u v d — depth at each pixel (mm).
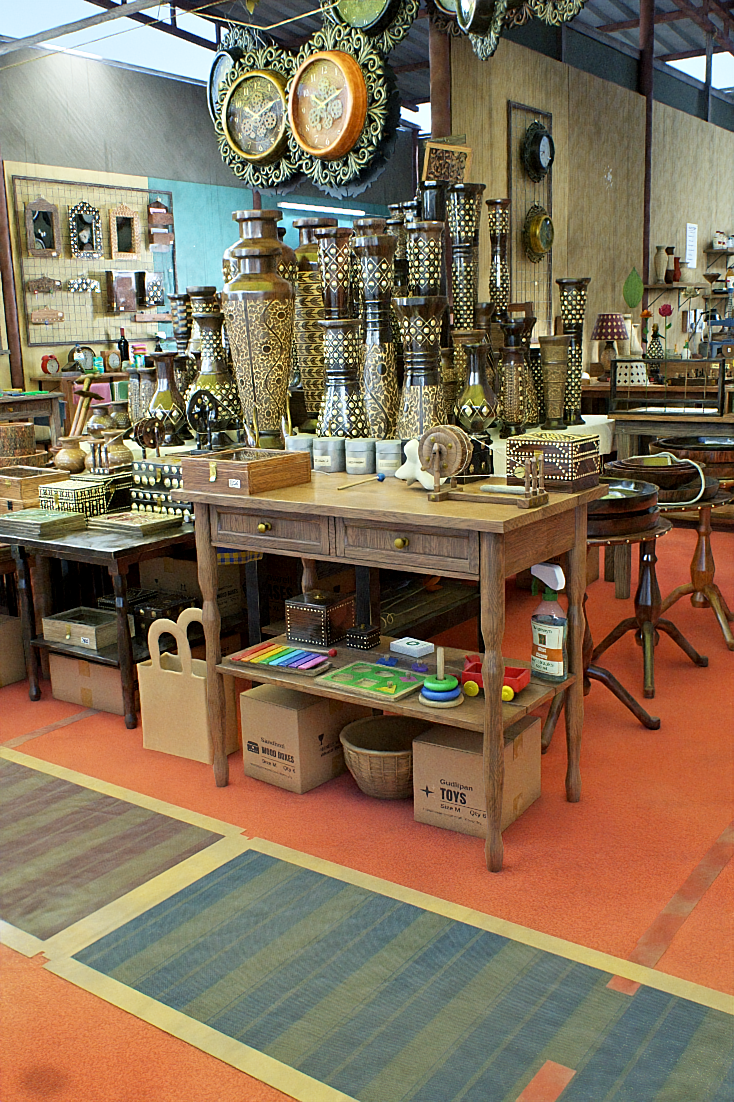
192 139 7899
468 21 3129
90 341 7270
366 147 3763
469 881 2139
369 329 3425
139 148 7504
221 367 3690
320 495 2312
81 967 1887
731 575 4546
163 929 2000
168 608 3201
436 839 2317
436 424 3179
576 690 2407
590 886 2104
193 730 2774
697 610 4029
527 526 2132
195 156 7942
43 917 2054
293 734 2536
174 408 3750
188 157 7885
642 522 2636
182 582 3368
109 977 1855
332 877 2170
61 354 7104
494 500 2137
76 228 7028
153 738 2858
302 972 1853
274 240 3739
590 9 7785
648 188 6635
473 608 3401
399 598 3414
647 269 6744
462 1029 1690
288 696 2605
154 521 3006
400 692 2285
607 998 1754
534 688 2313
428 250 3492
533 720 2450
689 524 4034
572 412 4089
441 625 3248
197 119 7920
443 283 4003
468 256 4192
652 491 2769
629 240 6507
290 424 2920
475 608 3412
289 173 4376
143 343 7681
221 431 3749
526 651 3603
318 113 3846
